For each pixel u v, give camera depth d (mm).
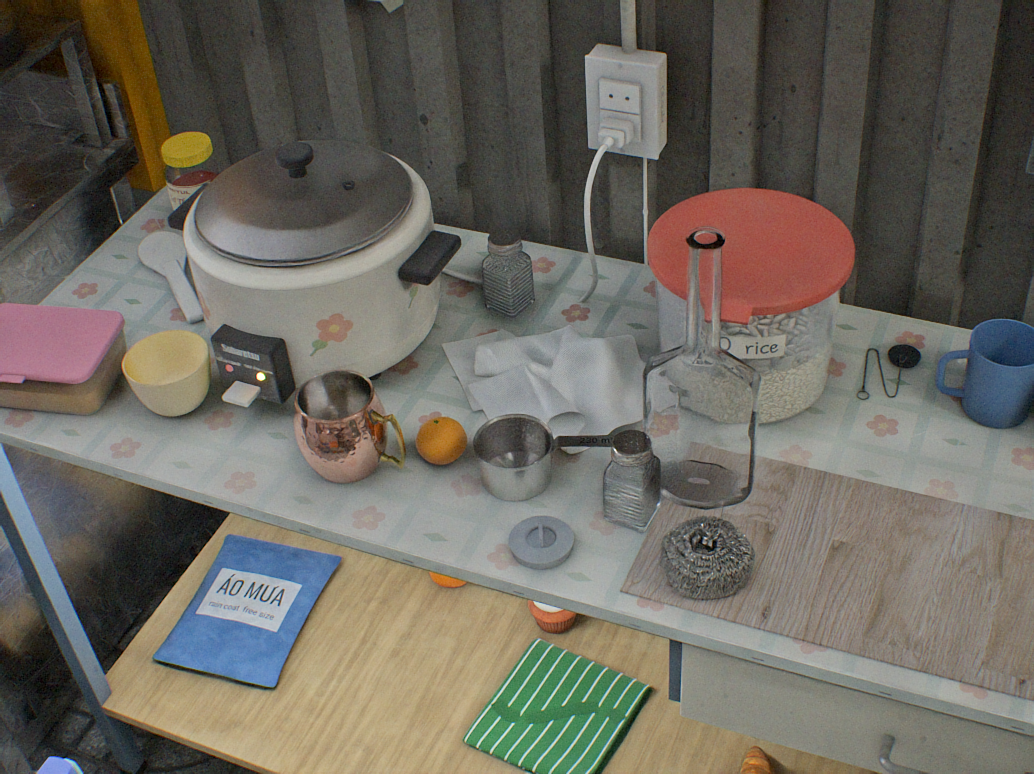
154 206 1818
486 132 1683
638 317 1579
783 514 1329
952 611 1225
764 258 1369
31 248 1725
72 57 1753
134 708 1914
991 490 1340
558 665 1924
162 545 2201
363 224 1399
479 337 1564
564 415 1438
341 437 1336
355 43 1652
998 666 1175
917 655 1190
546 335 1531
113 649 2250
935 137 1435
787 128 1514
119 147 1848
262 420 1478
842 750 1267
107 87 1808
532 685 1903
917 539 1294
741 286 1336
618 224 1668
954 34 1342
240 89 1794
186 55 1762
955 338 1521
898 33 1389
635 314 1583
